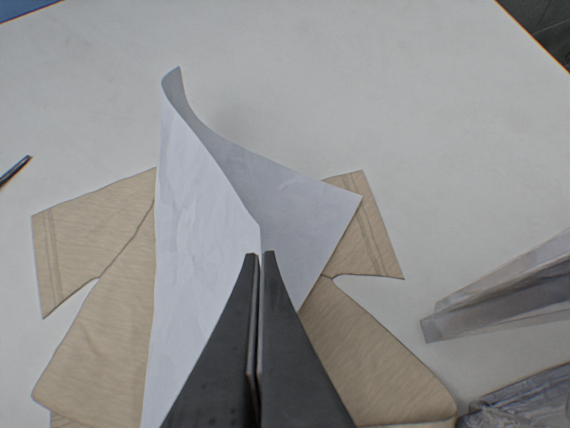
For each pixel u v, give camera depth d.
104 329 0.286
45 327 0.307
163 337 0.228
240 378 0.083
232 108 0.374
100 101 0.398
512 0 0.932
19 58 0.438
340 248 0.302
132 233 0.329
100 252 0.326
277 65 0.389
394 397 0.256
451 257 0.291
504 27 0.373
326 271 0.296
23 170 0.373
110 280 0.309
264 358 0.089
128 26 0.438
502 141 0.325
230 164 0.336
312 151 0.343
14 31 0.457
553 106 0.332
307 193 0.323
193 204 0.223
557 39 1.151
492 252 0.289
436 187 0.315
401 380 0.260
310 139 0.349
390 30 0.389
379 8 0.403
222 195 0.193
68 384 0.268
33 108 0.405
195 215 0.220
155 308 0.244
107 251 0.325
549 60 0.352
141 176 0.352
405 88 0.359
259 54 0.398
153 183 0.347
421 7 0.397
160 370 0.221
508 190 0.307
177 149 0.244
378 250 0.298
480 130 0.332
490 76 0.353
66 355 0.279
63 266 0.324
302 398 0.076
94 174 0.362
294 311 0.105
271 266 0.131
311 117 0.358
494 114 0.336
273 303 0.109
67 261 0.326
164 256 0.247
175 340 0.219
